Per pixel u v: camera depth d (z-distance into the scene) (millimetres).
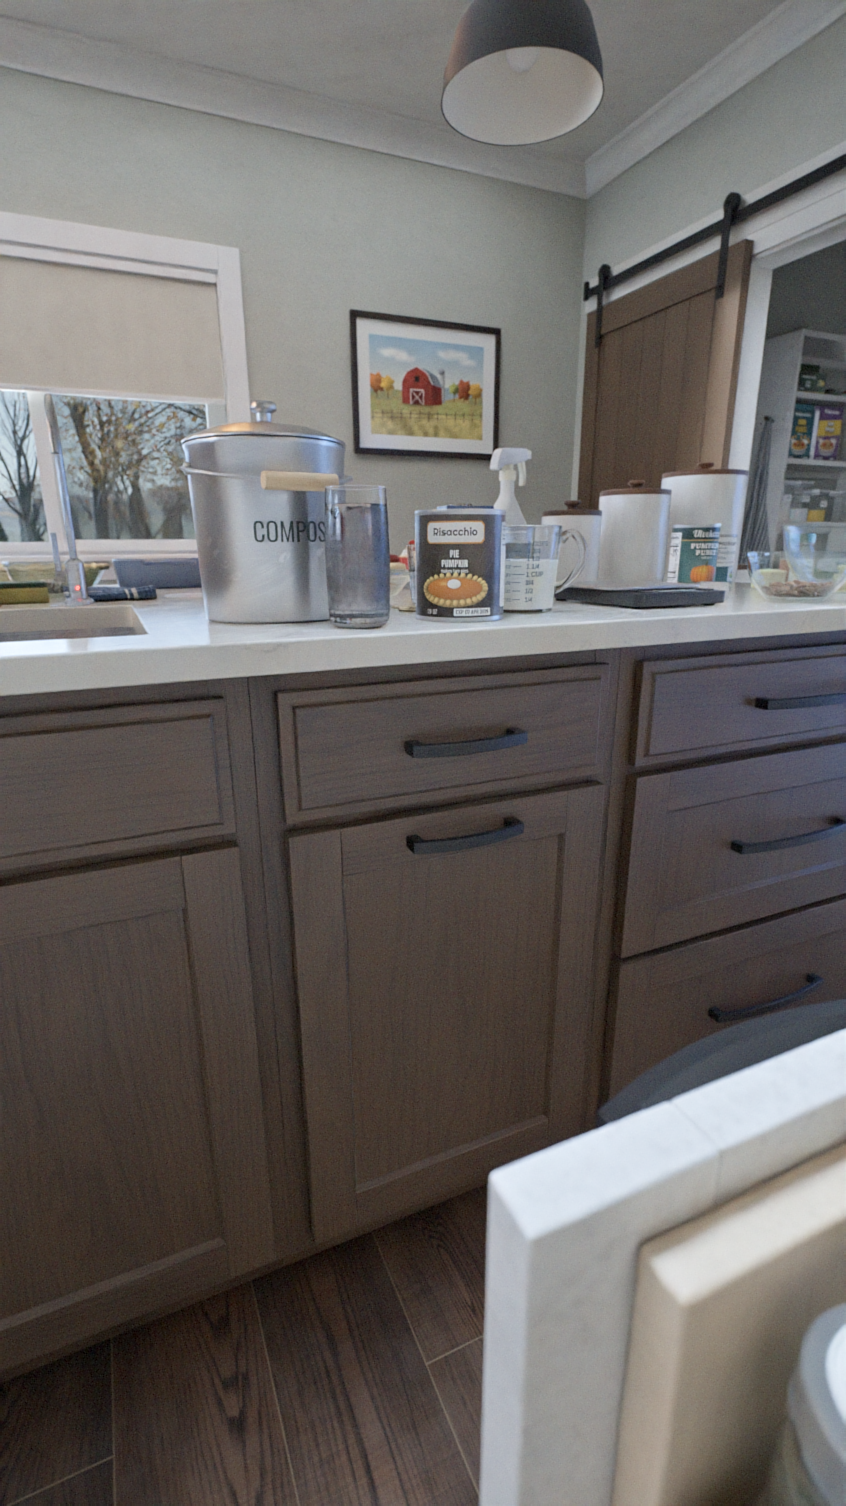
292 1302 962
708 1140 179
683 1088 234
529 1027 961
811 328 4206
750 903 1071
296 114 2838
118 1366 888
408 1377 874
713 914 1042
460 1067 929
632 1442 183
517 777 837
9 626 999
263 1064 815
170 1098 765
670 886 1001
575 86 1227
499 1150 989
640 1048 1055
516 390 3555
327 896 768
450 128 3032
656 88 2784
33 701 619
